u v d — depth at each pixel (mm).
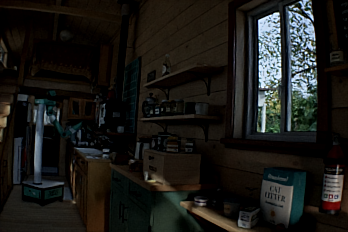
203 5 2174
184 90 2373
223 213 1369
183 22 2496
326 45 1093
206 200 1522
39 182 3925
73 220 3362
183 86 2396
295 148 1201
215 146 1878
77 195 3727
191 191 1724
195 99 2186
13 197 3974
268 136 1539
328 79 1084
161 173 1680
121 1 3884
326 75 1087
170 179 1663
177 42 2581
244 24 1784
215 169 1852
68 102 6569
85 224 2995
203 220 1590
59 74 4952
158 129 2831
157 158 1752
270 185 1184
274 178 1172
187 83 2332
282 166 1312
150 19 3375
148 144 2604
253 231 1085
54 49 4911
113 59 5158
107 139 4308
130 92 3751
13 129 4579
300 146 1173
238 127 1727
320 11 1112
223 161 1778
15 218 3048
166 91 2724
